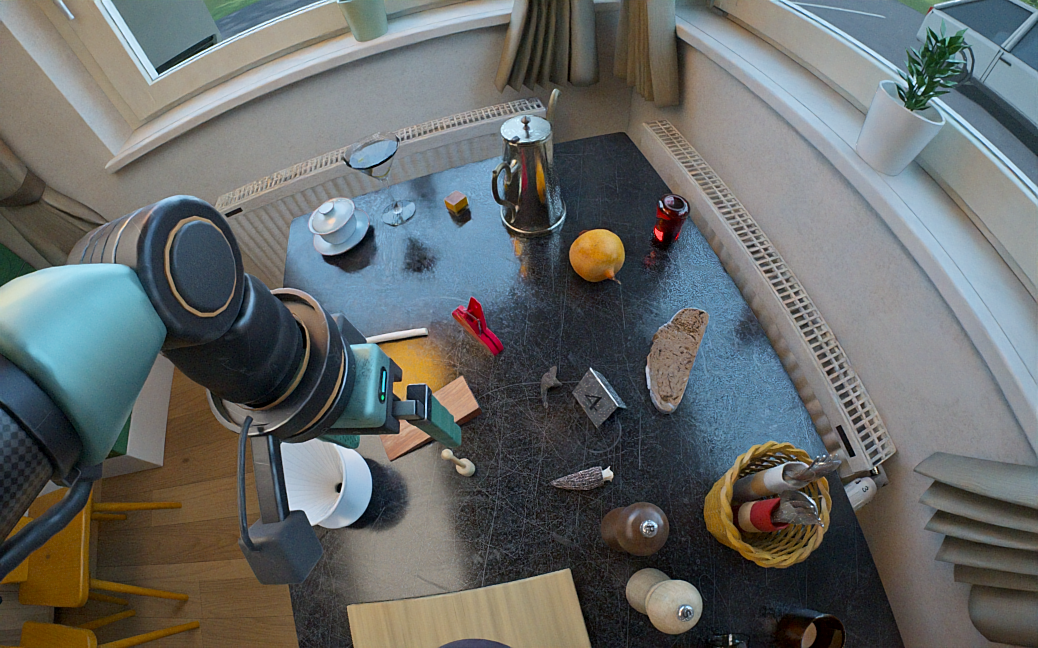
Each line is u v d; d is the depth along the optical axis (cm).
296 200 99.3
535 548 44.5
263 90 75.8
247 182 98.2
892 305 47.9
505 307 62.8
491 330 60.8
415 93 94.9
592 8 78.7
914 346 44.8
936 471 35.8
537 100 101.9
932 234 37.9
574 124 117.8
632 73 91.6
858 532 39.8
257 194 93.0
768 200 71.6
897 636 31.1
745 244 71.2
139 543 105.7
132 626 87.6
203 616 93.6
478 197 76.4
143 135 74.6
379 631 38.1
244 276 11.7
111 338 6.0
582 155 81.2
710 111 79.7
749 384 53.0
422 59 87.4
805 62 60.5
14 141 52.6
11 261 70.4
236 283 11.0
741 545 32.1
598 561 43.1
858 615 34.0
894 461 50.9
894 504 50.9
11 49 39.1
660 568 41.8
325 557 44.5
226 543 108.4
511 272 66.2
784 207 67.6
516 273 66.0
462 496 48.4
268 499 13.0
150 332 7.2
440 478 49.8
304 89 83.1
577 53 86.7
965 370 36.1
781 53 64.9
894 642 30.8
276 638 92.1
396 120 100.0
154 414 127.5
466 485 49.2
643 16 74.1
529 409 54.0
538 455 50.7
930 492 37.4
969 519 31.1
